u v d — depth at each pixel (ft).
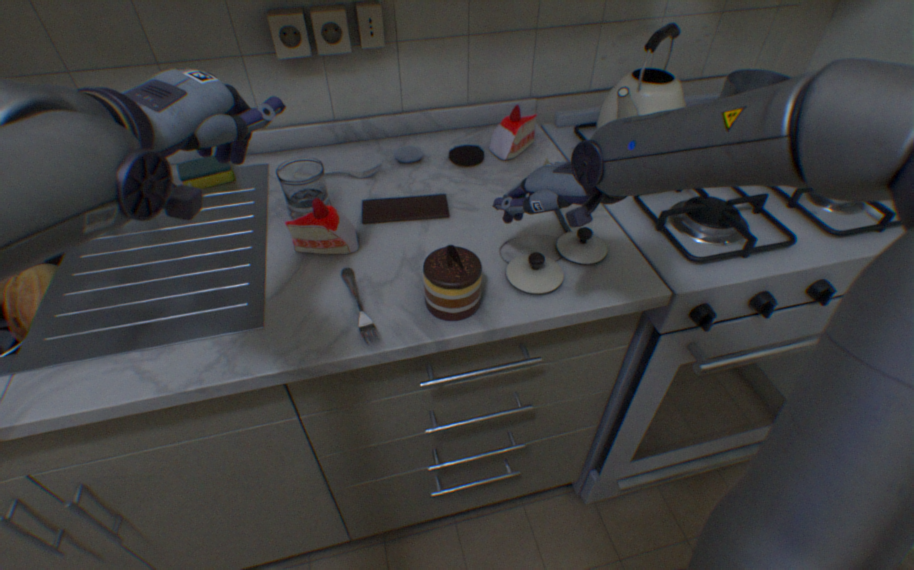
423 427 3.082
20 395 2.117
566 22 3.487
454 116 3.721
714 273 2.697
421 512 3.963
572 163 1.599
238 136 1.566
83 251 2.779
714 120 1.160
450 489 3.499
